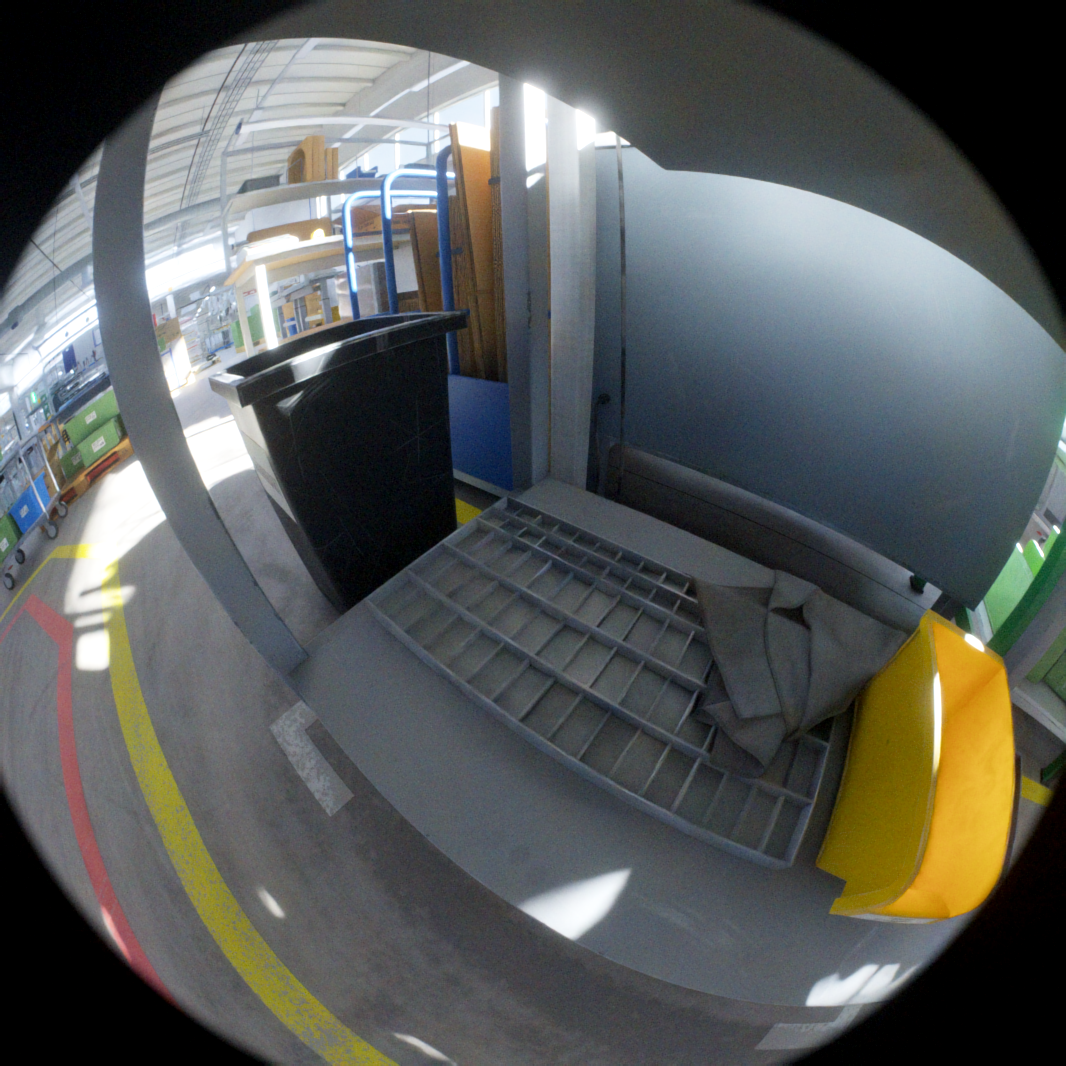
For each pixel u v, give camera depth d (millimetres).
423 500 536
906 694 166
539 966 215
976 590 275
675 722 264
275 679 505
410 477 496
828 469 424
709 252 367
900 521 365
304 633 583
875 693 217
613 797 231
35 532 999
